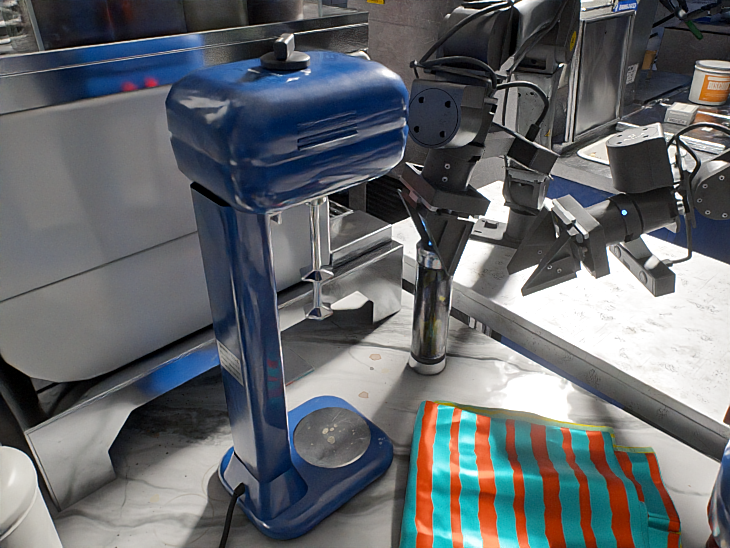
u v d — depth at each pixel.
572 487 0.580
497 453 0.637
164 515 0.595
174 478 0.635
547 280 0.711
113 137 0.505
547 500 0.577
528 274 0.951
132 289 0.578
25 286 0.501
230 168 0.373
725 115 1.820
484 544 0.549
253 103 0.360
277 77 0.390
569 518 0.569
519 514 0.573
